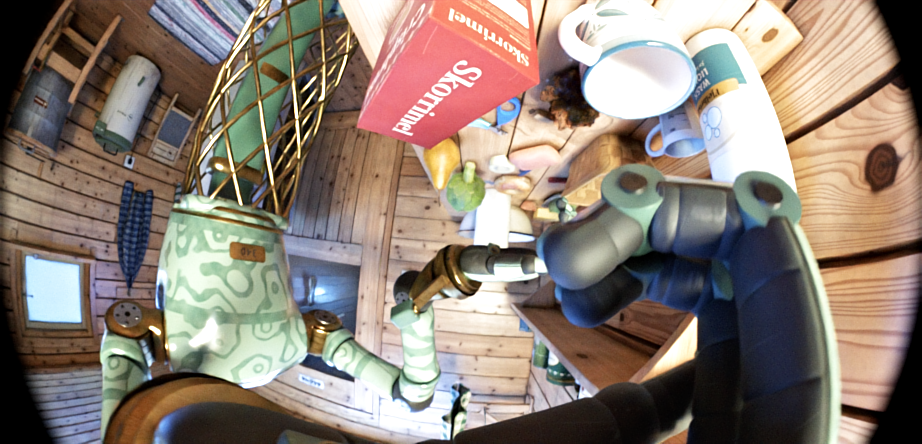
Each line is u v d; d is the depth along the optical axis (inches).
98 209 23.02
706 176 11.25
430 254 54.72
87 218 19.01
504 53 4.80
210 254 9.84
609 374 12.30
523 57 5.17
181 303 8.07
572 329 24.87
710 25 5.18
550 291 40.65
